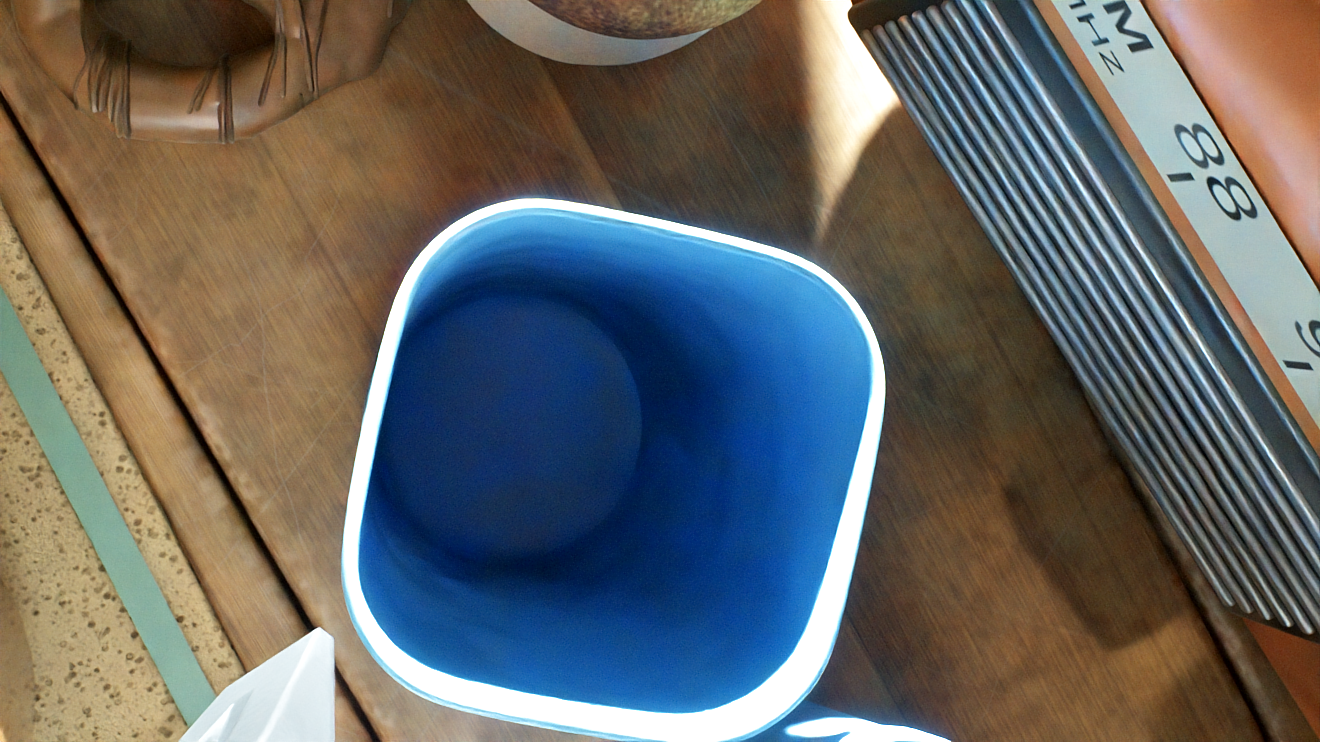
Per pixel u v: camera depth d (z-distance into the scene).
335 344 0.365
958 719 0.388
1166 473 0.361
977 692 0.389
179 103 0.347
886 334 0.384
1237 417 0.317
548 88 0.371
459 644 0.298
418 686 0.269
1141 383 0.345
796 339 0.299
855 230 0.382
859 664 0.385
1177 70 0.266
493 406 0.368
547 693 0.283
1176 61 0.264
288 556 0.365
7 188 0.354
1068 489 0.392
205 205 0.360
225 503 0.362
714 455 0.336
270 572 0.365
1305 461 0.305
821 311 0.285
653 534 0.352
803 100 0.380
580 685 0.291
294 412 0.364
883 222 0.383
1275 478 0.319
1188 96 0.268
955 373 0.387
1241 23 0.255
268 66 0.349
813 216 0.381
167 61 0.358
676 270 0.303
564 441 0.370
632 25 0.298
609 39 0.337
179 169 0.359
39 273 0.353
